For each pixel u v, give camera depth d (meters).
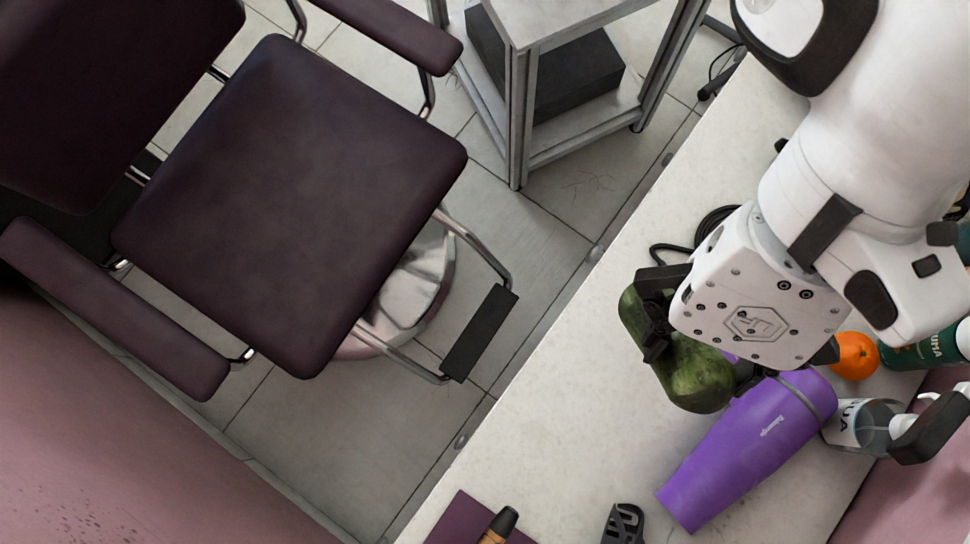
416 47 0.975
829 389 0.693
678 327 0.463
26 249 0.913
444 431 1.565
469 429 1.565
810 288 0.384
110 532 0.872
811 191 0.342
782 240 0.368
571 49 1.484
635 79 1.592
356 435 1.562
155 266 1.118
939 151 0.290
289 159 1.139
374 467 1.548
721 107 0.847
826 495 0.754
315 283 1.103
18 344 1.210
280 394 1.579
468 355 1.381
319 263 1.108
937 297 0.336
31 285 1.559
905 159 0.302
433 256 1.615
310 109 1.163
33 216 1.274
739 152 0.835
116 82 0.950
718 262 0.412
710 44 1.764
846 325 0.792
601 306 0.796
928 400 0.640
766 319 0.430
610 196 1.679
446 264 1.620
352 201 1.128
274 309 1.096
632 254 0.809
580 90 1.481
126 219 1.133
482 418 1.570
